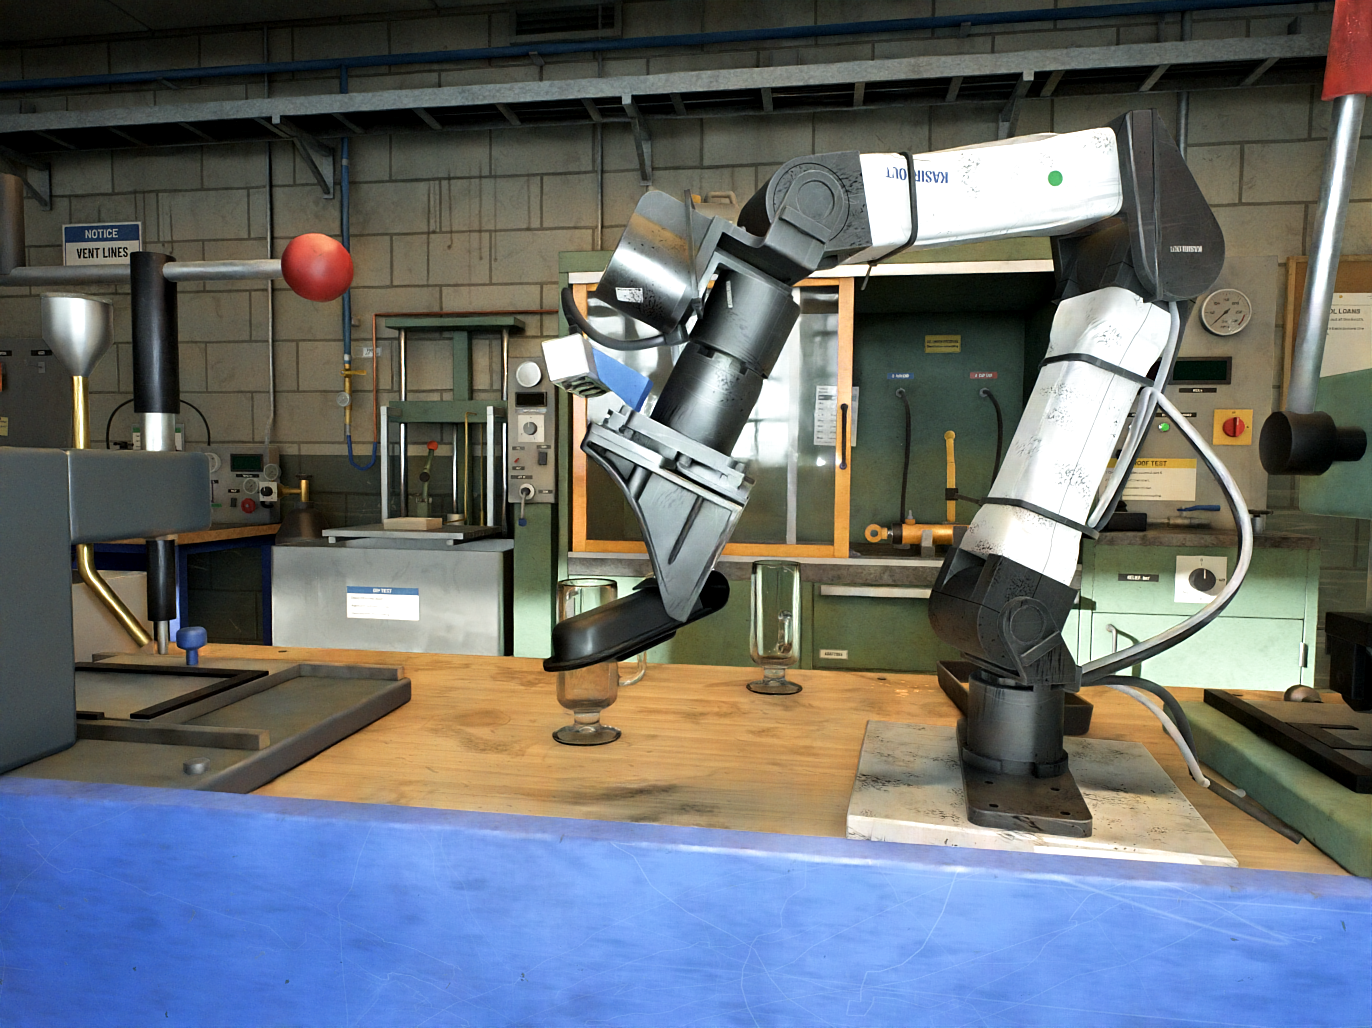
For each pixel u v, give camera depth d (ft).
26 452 1.874
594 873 0.983
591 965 0.990
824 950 0.947
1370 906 0.859
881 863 0.933
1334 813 1.665
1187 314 1.844
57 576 1.951
